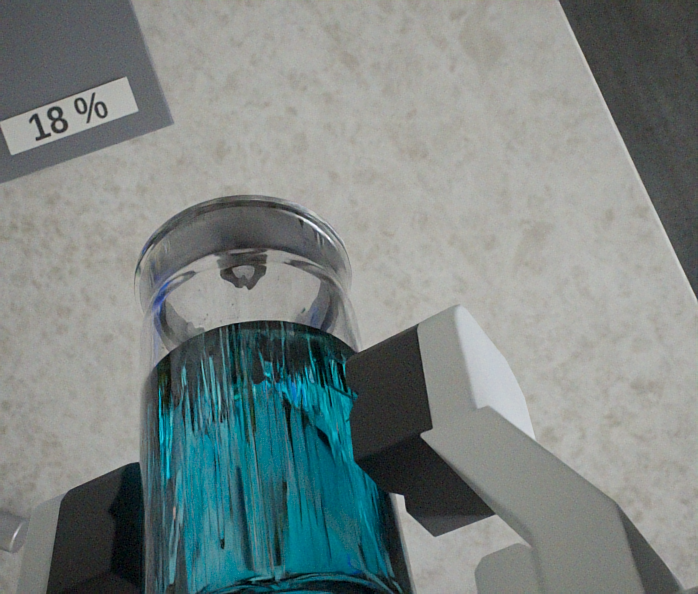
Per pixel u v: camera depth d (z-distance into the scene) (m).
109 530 0.124
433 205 0.352
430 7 0.341
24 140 0.373
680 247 1.067
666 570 0.096
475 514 0.119
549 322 0.352
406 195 0.353
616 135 0.337
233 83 0.358
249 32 0.354
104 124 0.367
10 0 0.365
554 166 0.342
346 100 0.351
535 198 0.345
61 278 0.383
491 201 0.348
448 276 0.356
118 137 0.367
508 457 0.099
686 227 1.063
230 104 0.359
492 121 0.344
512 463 0.098
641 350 0.348
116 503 0.128
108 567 0.121
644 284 0.344
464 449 0.103
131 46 0.360
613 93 1.053
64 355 0.388
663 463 0.353
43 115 0.370
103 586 0.122
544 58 0.337
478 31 0.339
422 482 0.114
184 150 0.365
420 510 0.117
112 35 0.361
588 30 1.047
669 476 0.353
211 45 0.357
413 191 0.353
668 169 1.056
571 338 0.351
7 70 0.370
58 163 0.373
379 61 0.347
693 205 1.058
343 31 0.348
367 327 0.364
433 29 0.342
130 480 0.131
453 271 0.355
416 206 0.353
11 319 0.389
